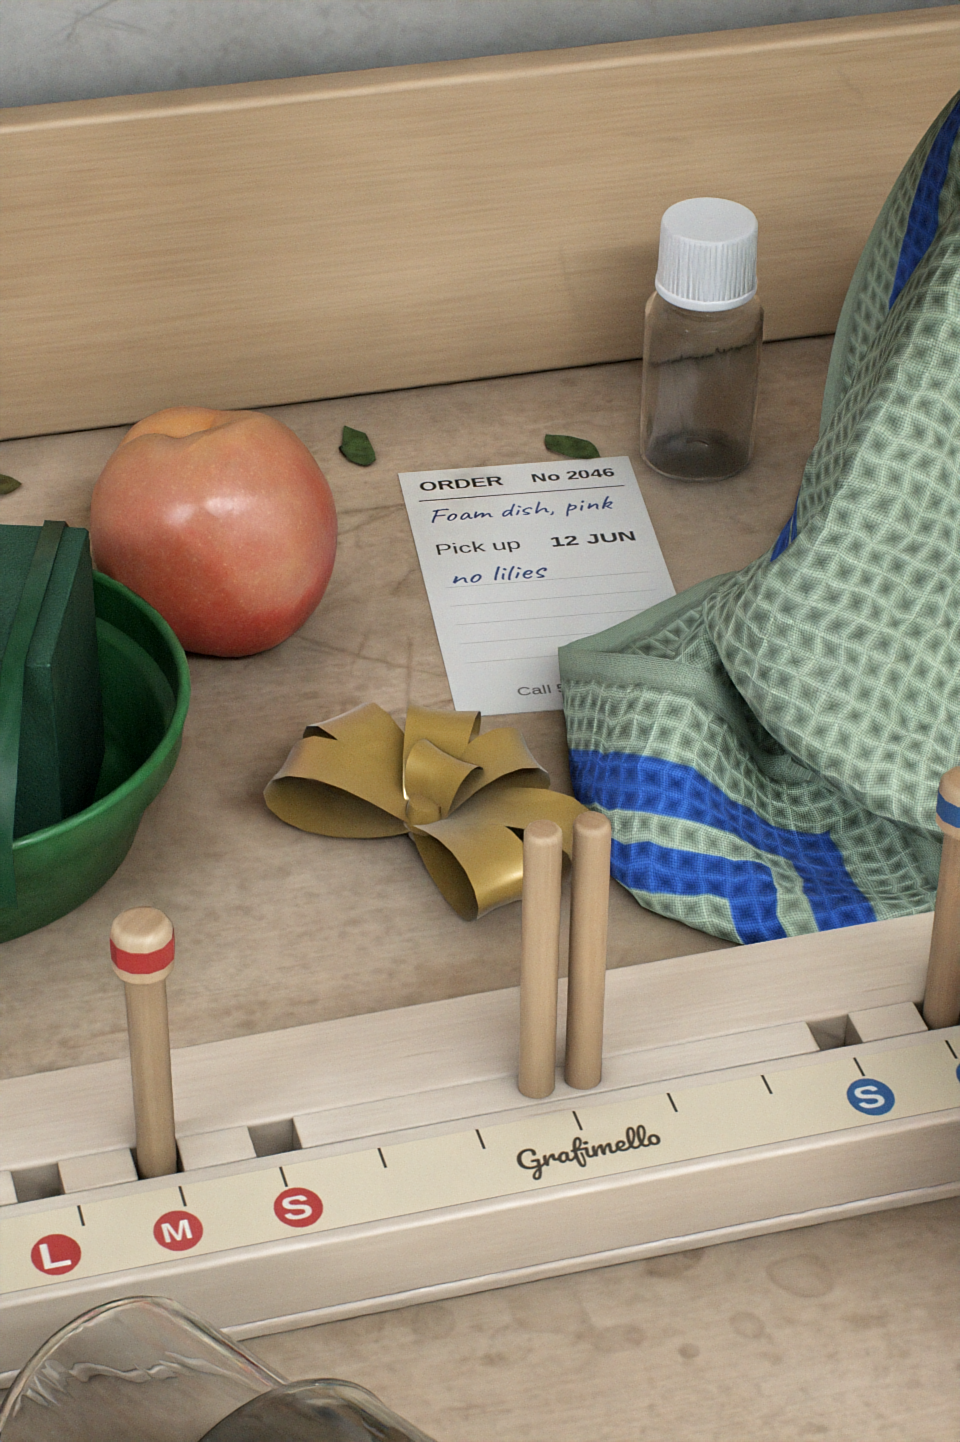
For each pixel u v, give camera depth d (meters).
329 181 1.123
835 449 0.991
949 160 0.993
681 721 0.959
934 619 0.935
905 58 1.152
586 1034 0.842
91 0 1.091
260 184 1.117
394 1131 0.842
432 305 1.162
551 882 0.808
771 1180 0.841
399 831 0.975
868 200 1.182
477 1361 0.820
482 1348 0.823
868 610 0.928
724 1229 0.849
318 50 1.122
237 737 1.020
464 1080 0.856
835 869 0.960
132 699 0.995
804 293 1.199
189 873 0.968
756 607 0.936
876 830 0.966
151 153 1.100
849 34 1.142
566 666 1.011
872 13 1.168
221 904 0.957
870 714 0.932
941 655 0.940
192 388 1.157
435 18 1.126
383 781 0.977
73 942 0.943
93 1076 0.856
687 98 1.139
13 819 0.897
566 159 1.141
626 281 1.176
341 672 1.047
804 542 0.927
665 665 0.968
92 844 0.920
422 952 0.941
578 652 1.005
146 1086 0.812
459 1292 0.834
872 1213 0.861
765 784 0.983
